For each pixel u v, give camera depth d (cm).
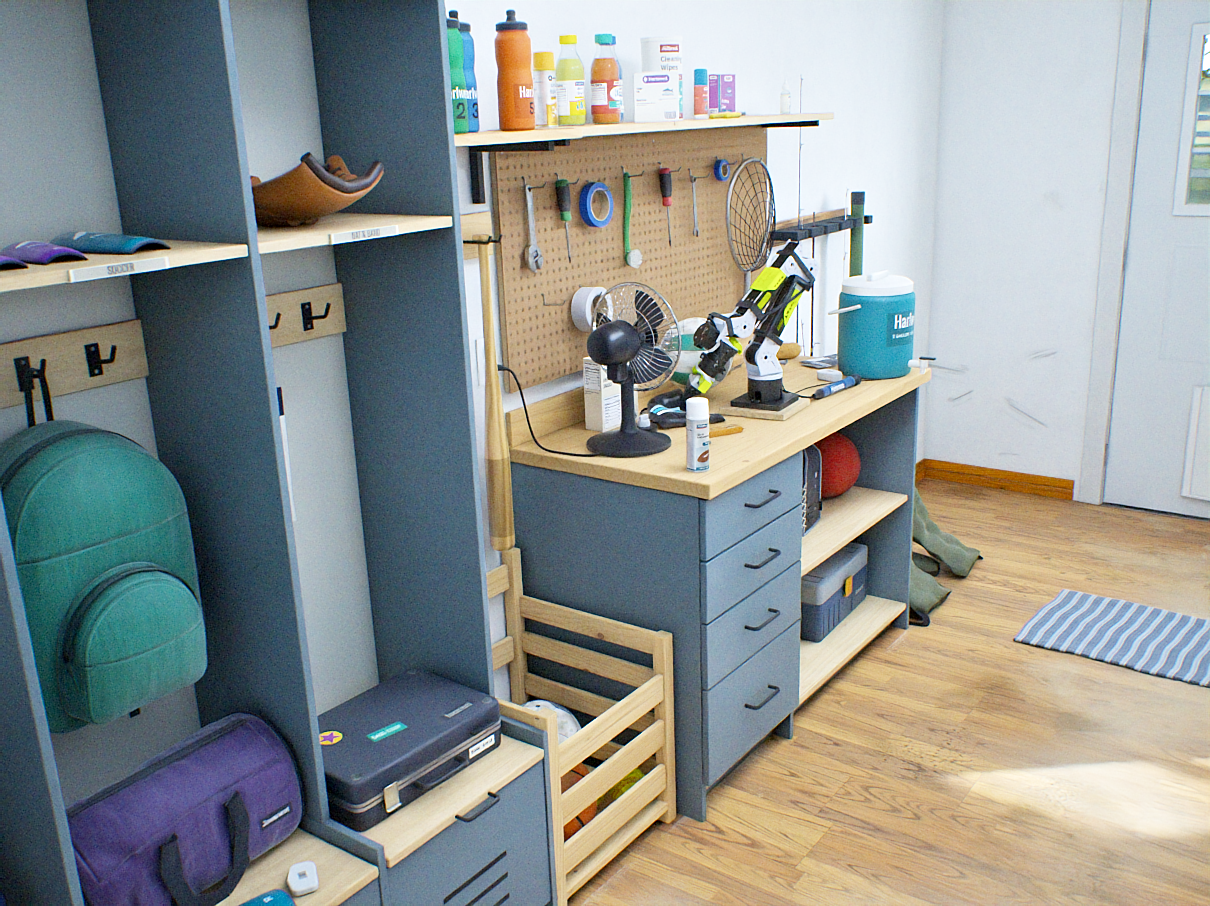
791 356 371.6
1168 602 393.2
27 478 172.8
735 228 358.3
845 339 343.8
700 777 279.0
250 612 203.5
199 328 190.4
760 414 304.2
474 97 241.3
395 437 237.2
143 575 181.7
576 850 251.3
